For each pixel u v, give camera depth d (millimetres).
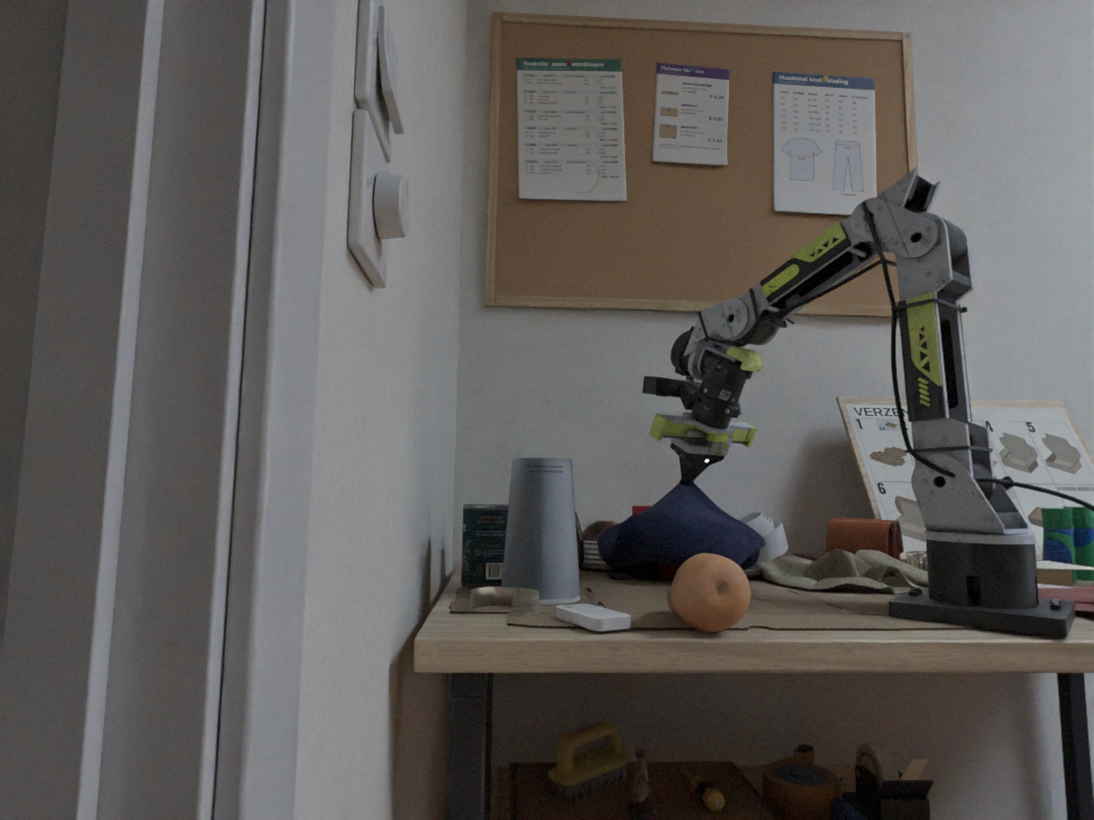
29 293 230
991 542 660
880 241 776
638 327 1334
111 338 220
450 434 1172
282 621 256
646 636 592
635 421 1313
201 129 240
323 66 297
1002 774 1273
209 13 245
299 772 320
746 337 931
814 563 940
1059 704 1248
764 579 987
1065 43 1454
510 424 1299
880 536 1038
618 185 1353
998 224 1398
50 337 219
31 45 240
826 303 1349
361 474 447
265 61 253
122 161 227
